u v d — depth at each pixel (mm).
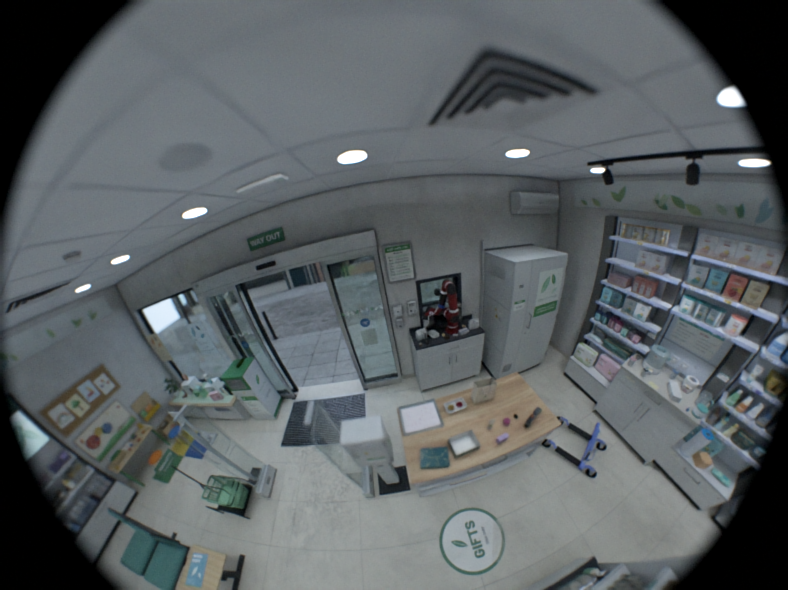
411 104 509
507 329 2116
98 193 217
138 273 1613
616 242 1450
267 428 2282
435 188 1957
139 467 1133
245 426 2283
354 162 1110
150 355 2062
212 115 278
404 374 3002
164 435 1759
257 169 756
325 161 965
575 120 477
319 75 294
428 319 2342
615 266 1531
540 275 1865
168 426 1837
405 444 1278
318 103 413
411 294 2448
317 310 6228
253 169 736
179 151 328
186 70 125
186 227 1125
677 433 567
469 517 1118
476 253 2342
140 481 990
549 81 295
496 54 242
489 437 1184
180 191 564
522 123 591
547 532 774
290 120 458
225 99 267
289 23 132
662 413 748
